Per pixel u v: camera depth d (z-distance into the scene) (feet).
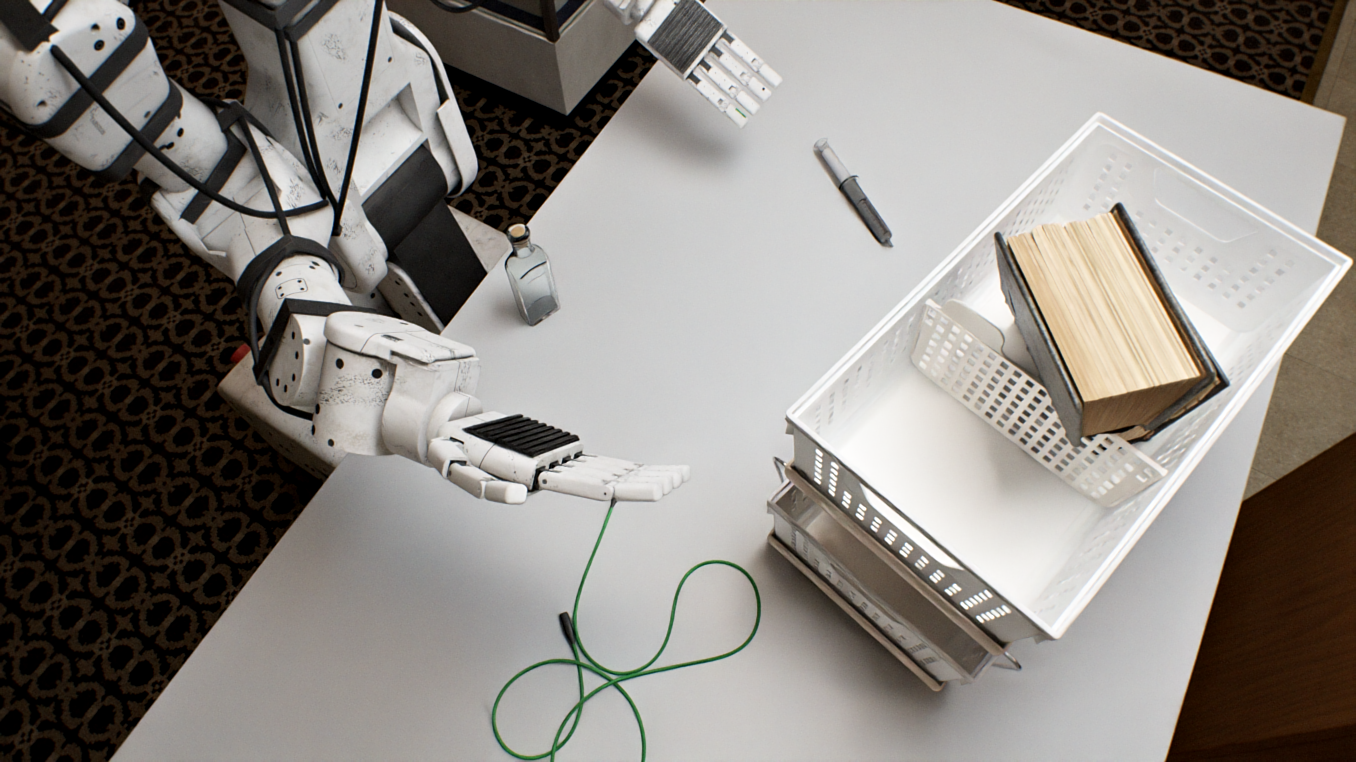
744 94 3.281
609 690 2.718
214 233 2.640
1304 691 2.923
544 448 1.951
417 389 2.006
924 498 2.304
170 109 2.183
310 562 2.949
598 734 2.659
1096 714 2.621
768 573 2.868
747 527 2.943
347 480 3.084
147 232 6.702
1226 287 2.431
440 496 3.041
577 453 2.091
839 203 3.559
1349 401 5.620
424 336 2.135
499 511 3.007
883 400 2.438
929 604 2.752
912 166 3.634
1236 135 3.647
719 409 3.151
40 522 5.616
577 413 3.168
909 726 2.631
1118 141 2.403
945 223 3.492
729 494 3.000
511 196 6.701
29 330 6.325
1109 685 2.658
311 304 2.312
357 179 3.039
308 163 2.650
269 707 2.734
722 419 3.132
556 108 6.657
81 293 6.459
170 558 5.466
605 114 7.056
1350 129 6.685
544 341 3.314
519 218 6.598
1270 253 3.364
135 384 6.070
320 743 2.678
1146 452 2.323
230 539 5.509
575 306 3.381
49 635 5.267
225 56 7.588
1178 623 2.733
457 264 3.668
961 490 2.310
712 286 3.397
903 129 3.731
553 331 3.333
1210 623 3.898
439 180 3.360
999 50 3.930
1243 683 3.343
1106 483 2.300
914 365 2.481
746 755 2.614
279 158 2.644
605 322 3.342
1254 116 3.692
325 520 3.017
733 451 3.073
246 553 5.461
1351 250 6.164
